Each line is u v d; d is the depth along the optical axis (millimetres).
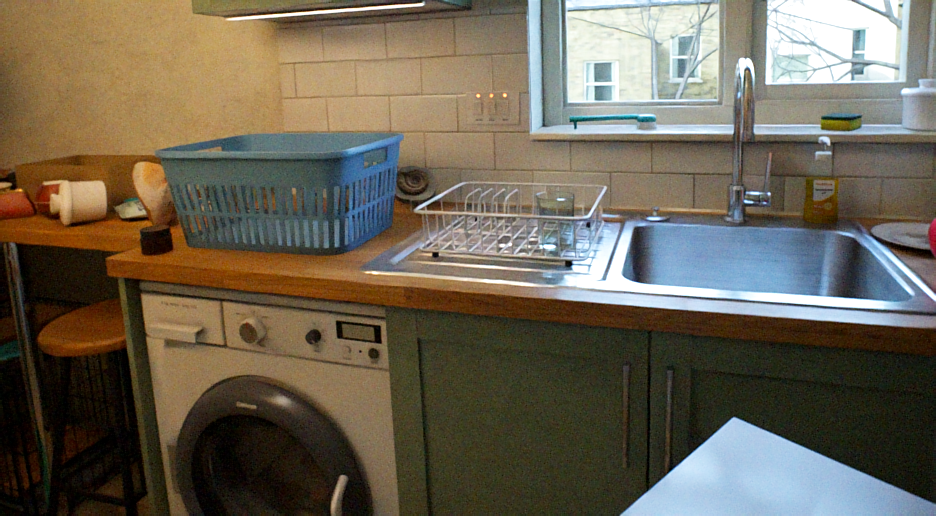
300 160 1101
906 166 1261
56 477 1451
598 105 1609
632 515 526
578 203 1486
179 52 1796
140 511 1695
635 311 864
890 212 1283
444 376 1007
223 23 1733
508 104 1492
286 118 1704
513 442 986
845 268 1173
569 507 973
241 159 1135
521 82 1485
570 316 894
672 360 878
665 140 1385
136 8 1822
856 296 1111
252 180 1141
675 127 1484
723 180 1377
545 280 971
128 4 1829
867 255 1070
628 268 1101
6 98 2052
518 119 1490
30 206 1554
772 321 809
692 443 896
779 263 1231
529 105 1487
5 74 2037
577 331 916
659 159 1413
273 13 1390
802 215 1330
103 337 1372
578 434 949
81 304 2017
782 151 1330
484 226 1271
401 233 1289
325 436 1087
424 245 1148
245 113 1755
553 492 978
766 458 596
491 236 1250
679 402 884
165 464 1271
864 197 1294
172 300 1188
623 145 1433
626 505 934
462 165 1563
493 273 1030
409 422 1032
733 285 1261
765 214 1349
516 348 951
